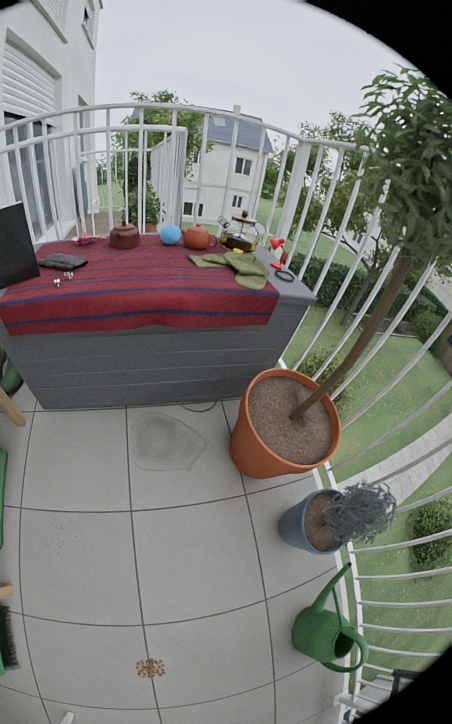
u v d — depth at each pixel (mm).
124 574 523
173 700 196
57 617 393
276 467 517
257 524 631
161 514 657
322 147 412
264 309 551
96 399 835
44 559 519
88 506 656
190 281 521
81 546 568
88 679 241
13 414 738
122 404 881
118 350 644
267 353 728
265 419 592
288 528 542
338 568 480
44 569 497
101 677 255
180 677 273
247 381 850
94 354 648
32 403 887
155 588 499
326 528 473
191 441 827
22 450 753
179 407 918
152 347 651
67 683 211
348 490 397
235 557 562
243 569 534
